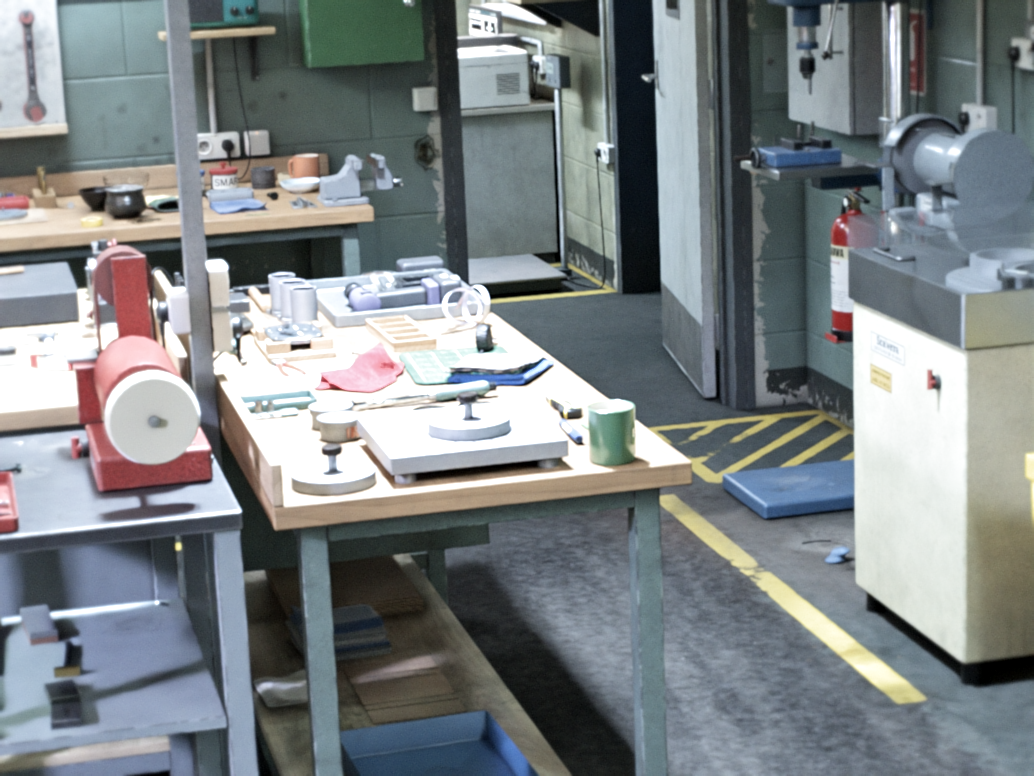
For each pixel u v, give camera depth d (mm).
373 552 5033
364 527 3674
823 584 5798
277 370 4549
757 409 7637
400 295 5046
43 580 4322
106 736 3602
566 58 9818
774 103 7449
